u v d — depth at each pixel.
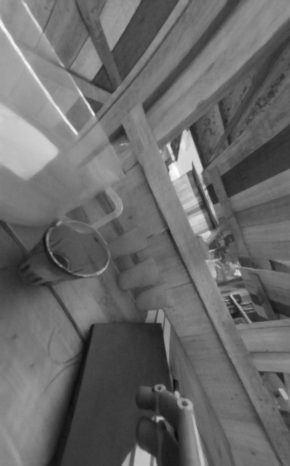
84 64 0.883
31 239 0.180
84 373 0.160
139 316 0.335
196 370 0.562
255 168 0.653
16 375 0.129
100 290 0.249
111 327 0.219
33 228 0.188
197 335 0.514
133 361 0.231
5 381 0.124
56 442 0.141
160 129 0.343
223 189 0.820
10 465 0.120
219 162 0.784
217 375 0.541
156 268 0.479
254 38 0.280
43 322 0.156
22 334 0.139
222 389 0.552
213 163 0.818
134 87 0.335
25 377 0.133
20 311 0.144
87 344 0.180
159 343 0.331
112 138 0.388
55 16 0.741
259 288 0.943
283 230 0.674
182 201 4.235
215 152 2.133
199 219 4.276
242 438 0.583
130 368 0.220
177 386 0.350
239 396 0.539
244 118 1.558
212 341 0.504
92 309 0.218
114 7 0.790
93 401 0.159
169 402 0.125
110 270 0.301
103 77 0.964
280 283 0.818
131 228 0.460
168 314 0.521
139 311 0.346
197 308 0.482
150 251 0.466
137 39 0.906
